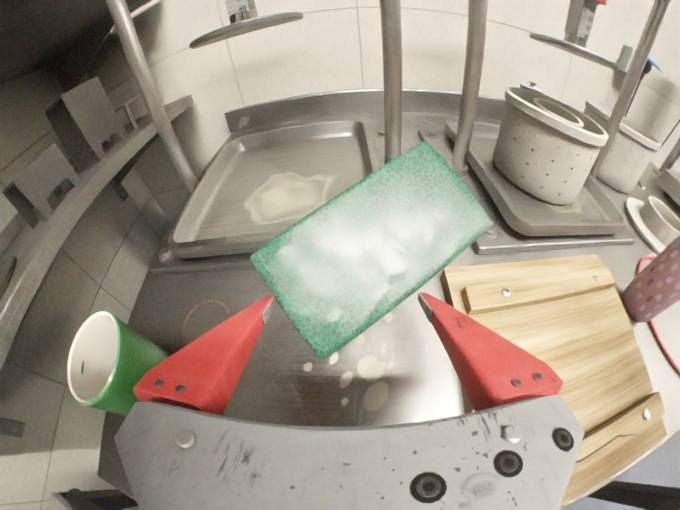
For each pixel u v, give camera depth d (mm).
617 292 192
